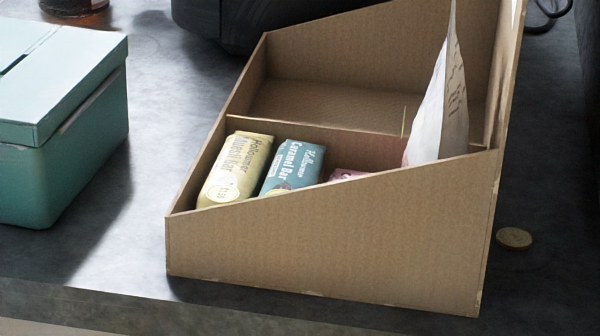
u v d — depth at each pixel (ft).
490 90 2.663
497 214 2.441
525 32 3.408
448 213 1.989
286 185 2.236
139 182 2.496
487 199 1.959
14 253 2.224
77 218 2.351
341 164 2.546
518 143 2.747
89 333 2.197
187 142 2.675
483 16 2.807
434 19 2.835
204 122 2.773
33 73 2.356
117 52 2.522
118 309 2.142
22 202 2.265
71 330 2.202
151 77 2.996
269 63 2.987
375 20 2.866
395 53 2.905
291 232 2.073
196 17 3.055
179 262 2.159
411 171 1.957
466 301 2.084
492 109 2.401
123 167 2.553
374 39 2.894
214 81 2.991
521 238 2.336
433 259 2.047
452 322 2.085
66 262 2.204
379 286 2.102
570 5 3.414
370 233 2.042
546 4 3.636
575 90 3.043
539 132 2.806
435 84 2.045
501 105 2.012
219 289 2.146
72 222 2.336
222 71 3.052
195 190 2.312
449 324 2.080
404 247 2.045
